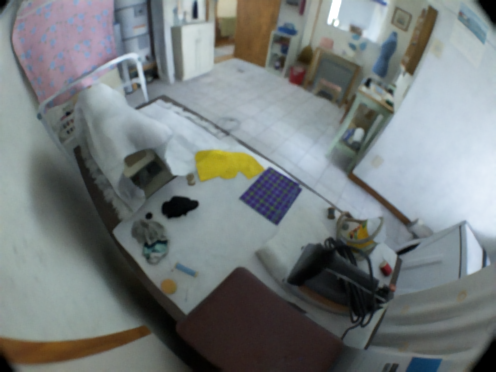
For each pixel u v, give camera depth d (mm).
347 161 1752
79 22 359
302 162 1662
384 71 1571
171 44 2060
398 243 1229
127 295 405
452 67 407
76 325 134
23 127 262
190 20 1955
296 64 2725
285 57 2742
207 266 400
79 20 350
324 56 2300
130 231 421
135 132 333
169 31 1871
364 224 399
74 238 347
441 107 638
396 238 1259
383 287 238
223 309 261
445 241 357
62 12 236
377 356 166
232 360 206
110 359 112
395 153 1127
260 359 209
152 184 516
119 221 434
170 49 1930
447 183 831
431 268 362
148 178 526
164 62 2100
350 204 1439
